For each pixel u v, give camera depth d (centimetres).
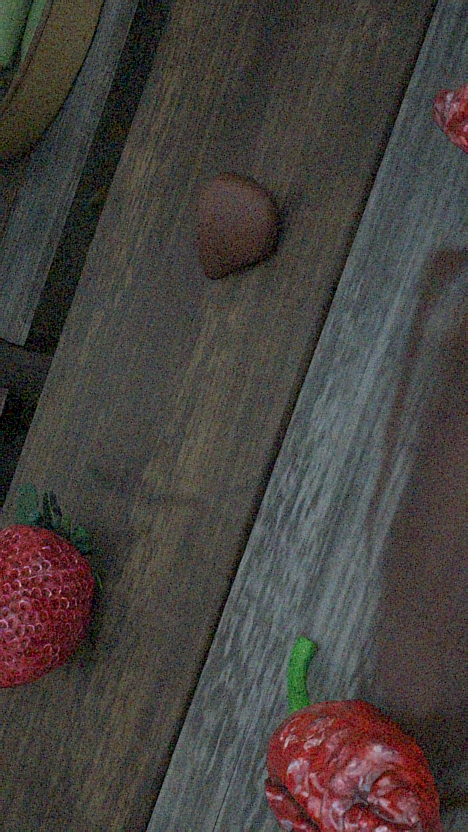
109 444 40.7
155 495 38.0
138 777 35.4
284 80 37.6
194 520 36.1
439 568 28.2
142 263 41.7
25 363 186.1
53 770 38.9
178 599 35.9
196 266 39.1
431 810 24.0
